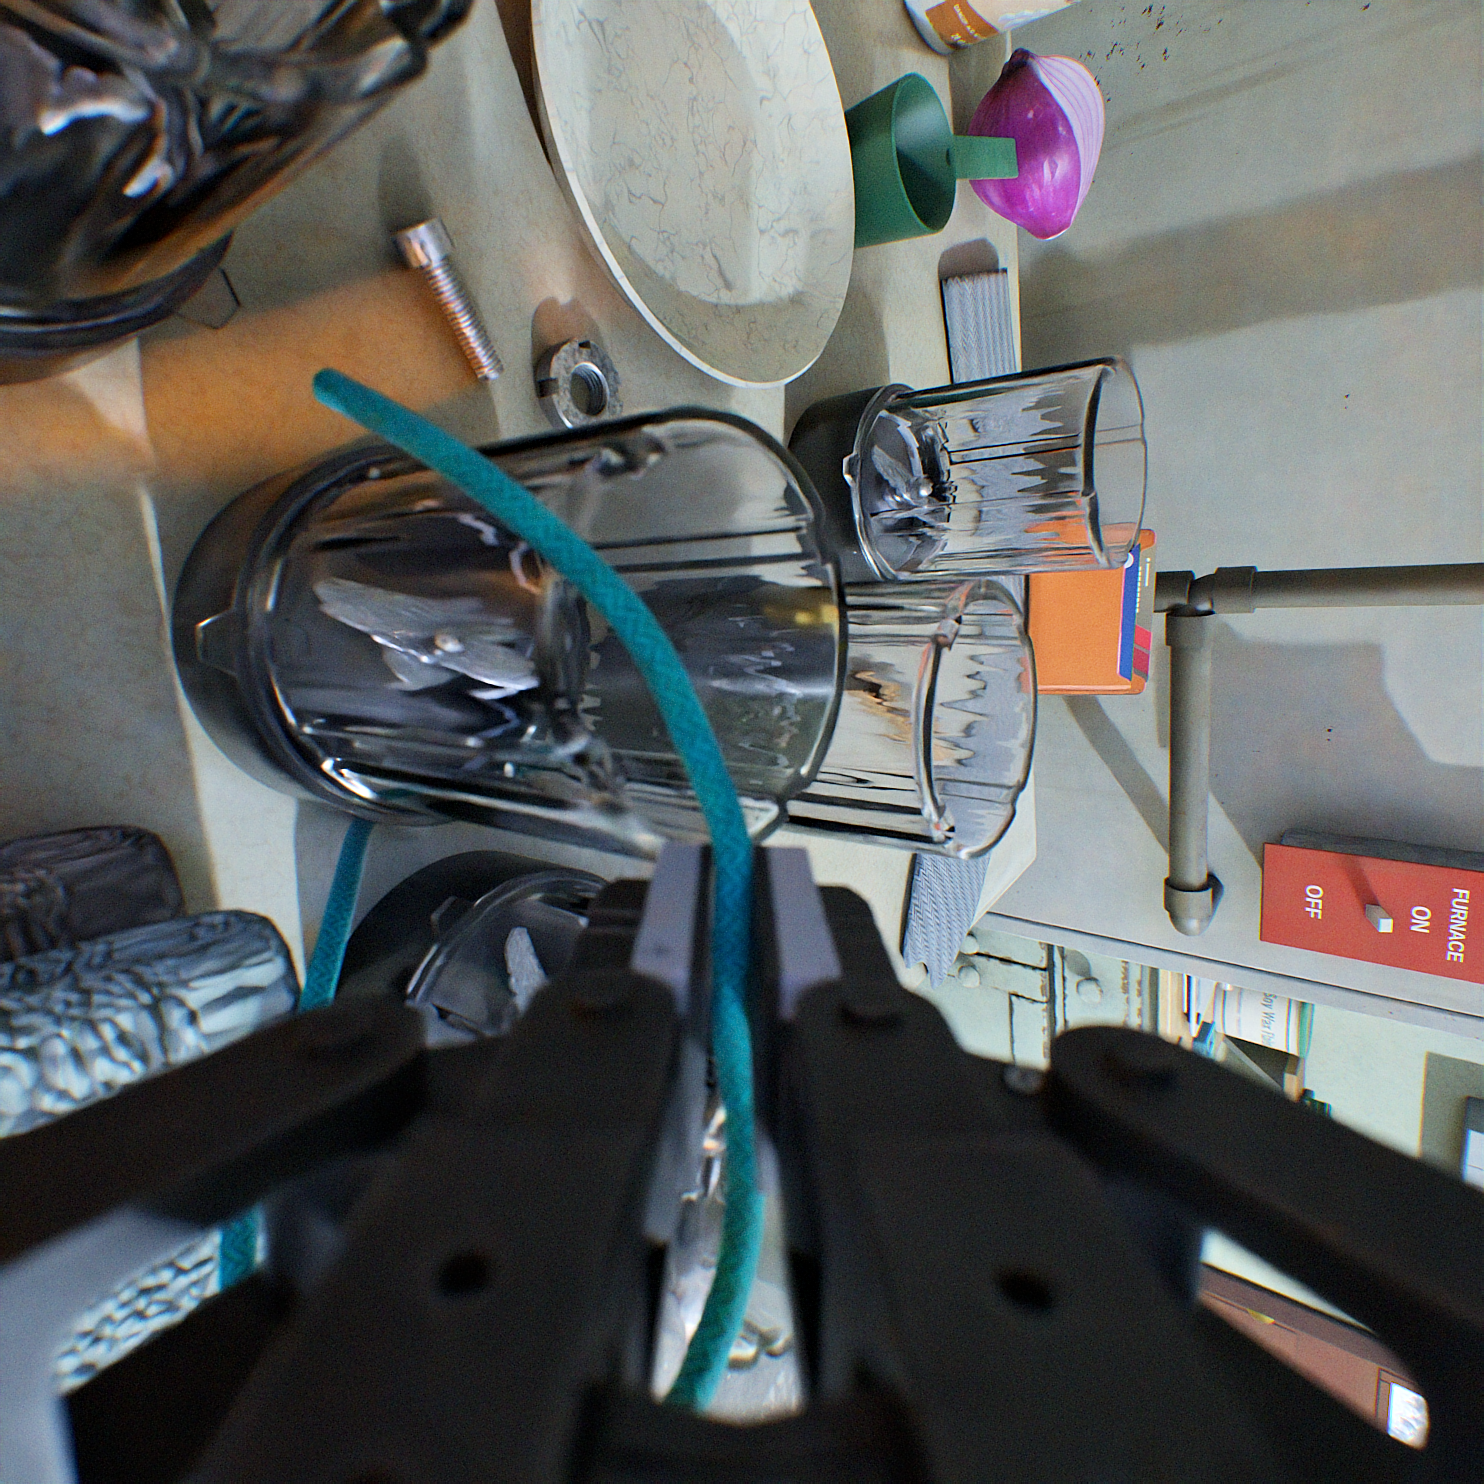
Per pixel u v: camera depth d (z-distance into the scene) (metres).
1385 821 0.521
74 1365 0.114
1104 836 0.633
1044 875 0.670
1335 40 0.448
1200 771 0.513
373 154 0.197
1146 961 0.638
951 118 0.421
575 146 0.232
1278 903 0.526
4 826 0.153
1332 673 0.519
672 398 0.279
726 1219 0.101
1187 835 0.524
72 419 0.157
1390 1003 0.545
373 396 0.109
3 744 0.152
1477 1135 1.327
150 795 0.170
